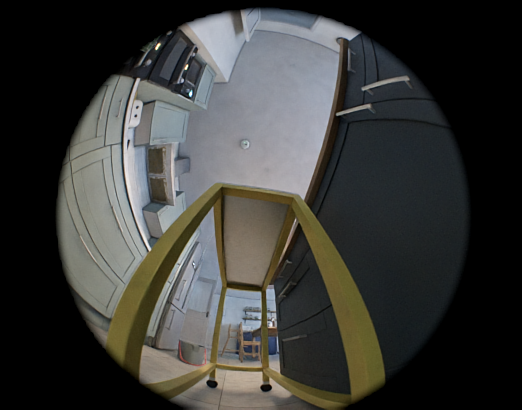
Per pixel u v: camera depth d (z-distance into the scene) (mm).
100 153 166
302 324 365
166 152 972
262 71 1009
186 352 537
